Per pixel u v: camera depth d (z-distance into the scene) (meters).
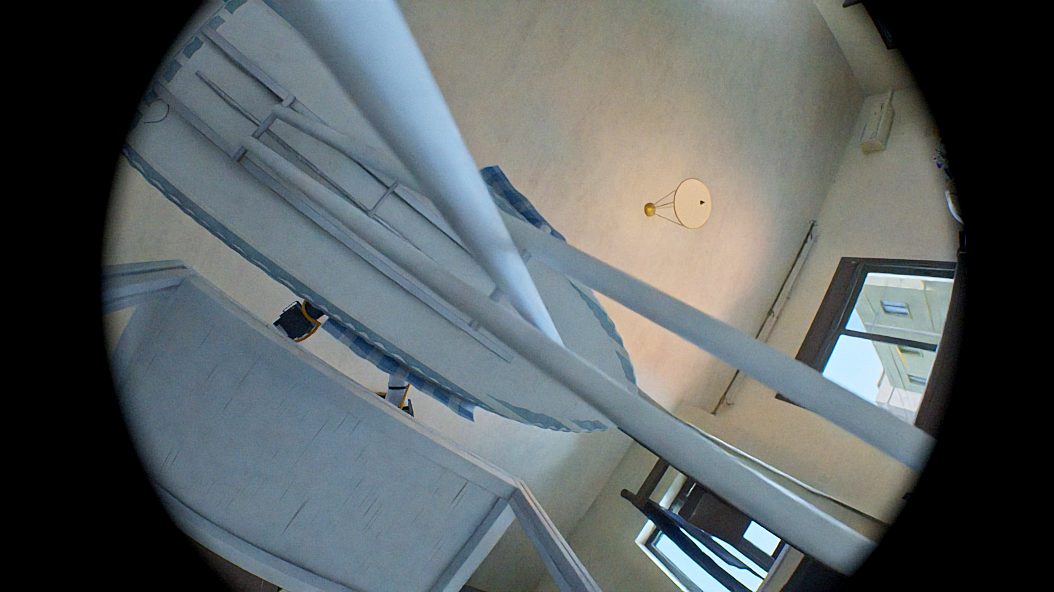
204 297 0.523
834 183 4.418
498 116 2.698
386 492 0.694
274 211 0.587
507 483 0.752
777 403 3.399
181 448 0.546
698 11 3.376
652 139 3.254
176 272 0.492
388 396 1.089
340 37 0.088
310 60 0.586
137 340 0.483
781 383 0.202
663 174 3.331
